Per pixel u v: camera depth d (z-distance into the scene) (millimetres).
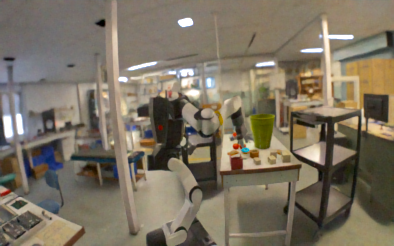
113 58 1595
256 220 1828
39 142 3598
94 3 1567
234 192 2500
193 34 3245
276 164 1306
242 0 2033
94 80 6370
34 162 3421
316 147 1715
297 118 1573
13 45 1649
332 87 5229
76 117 5857
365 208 1396
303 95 5544
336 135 2025
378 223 1135
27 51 2009
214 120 942
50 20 1535
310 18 2479
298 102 5220
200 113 964
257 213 1943
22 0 1028
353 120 1904
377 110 1440
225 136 2417
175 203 2401
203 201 2385
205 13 2375
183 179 1381
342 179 1975
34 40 1796
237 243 1557
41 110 4268
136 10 1977
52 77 4101
